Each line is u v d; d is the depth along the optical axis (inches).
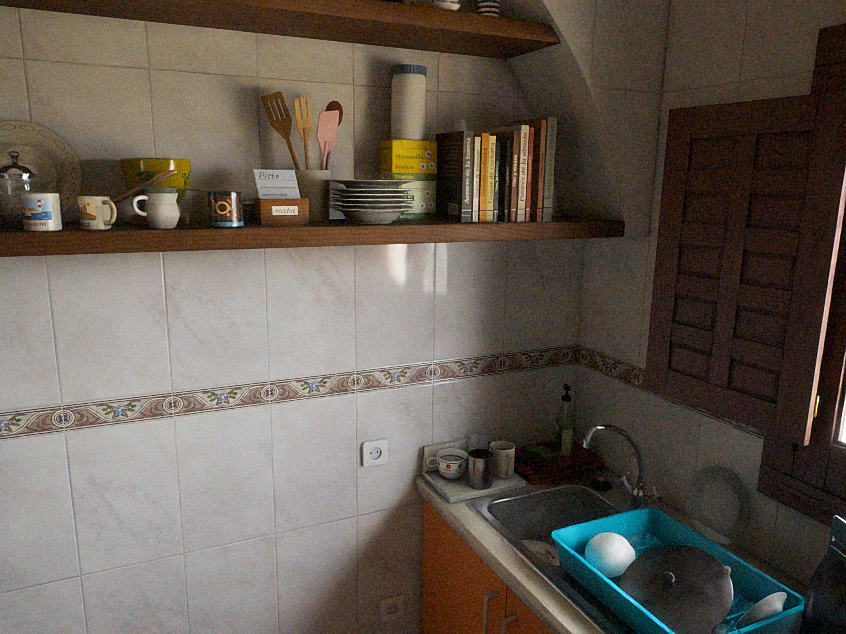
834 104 51.87
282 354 70.92
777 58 59.02
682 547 57.81
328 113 62.34
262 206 58.74
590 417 87.18
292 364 71.63
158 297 64.32
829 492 56.84
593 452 85.47
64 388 62.34
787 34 57.98
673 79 70.01
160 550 69.49
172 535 69.72
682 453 72.96
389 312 75.40
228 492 71.43
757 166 58.36
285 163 66.98
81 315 61.71
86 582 66.86
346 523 78.57
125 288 62.88
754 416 60.54
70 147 57.88
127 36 58.77
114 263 62.03
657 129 72.36
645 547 64.06
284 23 59.25
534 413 87.58
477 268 79.26
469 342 80.90
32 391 61.22
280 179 61.87
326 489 76.50
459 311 79.39
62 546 65.15
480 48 69.28
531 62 72.04
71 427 63.30
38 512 63.56
